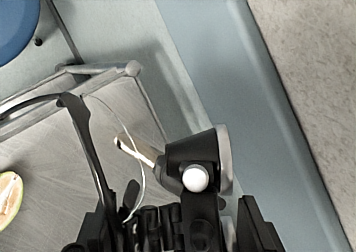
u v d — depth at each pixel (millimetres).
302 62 291
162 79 611
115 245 155
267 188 409
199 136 185
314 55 276
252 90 338
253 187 442
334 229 342
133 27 614
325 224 342
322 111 298
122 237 157
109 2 666
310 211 351
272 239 141
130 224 161
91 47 1008
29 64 1283
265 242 139
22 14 737
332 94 279
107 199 154
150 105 442
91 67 638
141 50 635
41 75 1296
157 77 629
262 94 327
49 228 445
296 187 352
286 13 281
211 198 164
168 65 555
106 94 467
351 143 286
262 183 415
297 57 294
